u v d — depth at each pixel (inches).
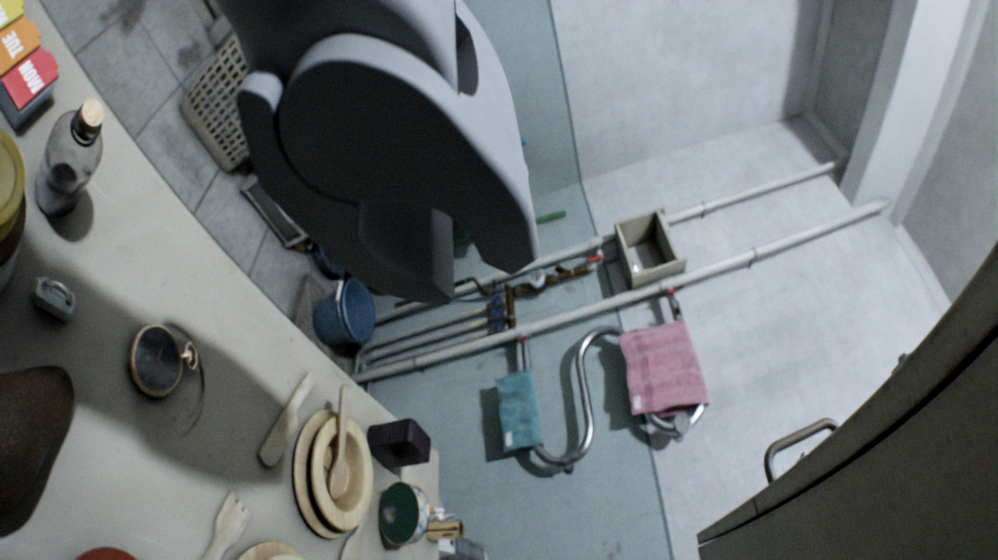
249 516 10.56
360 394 19.85
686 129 63.58
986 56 16.46
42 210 5.06
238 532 9.85
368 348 65.09
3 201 2.61
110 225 7.36
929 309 32.55
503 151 4.51
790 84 55.76
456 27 5.08
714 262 48.25
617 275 57.42
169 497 7.84
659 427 40.46
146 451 7.48
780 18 47.35
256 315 13.43
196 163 39.77
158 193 9.31
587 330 54.40
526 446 44.84
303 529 13.13
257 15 2.69
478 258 70.07
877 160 38.32
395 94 3.29
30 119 4.53
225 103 37.71
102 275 6.96
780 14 46.87
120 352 7.26
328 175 3.87
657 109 60.75
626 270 53.45
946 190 28.29
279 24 2.87
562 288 59.88
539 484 45.32
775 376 40.25
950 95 23.90
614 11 49.10
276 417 13.37
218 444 10.25
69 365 5.55
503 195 4.59
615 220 63.26
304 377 15.52
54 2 17.03
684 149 66.27
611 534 39.11
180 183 36.81
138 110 30.32
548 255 60.82
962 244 26.53
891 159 36.46
